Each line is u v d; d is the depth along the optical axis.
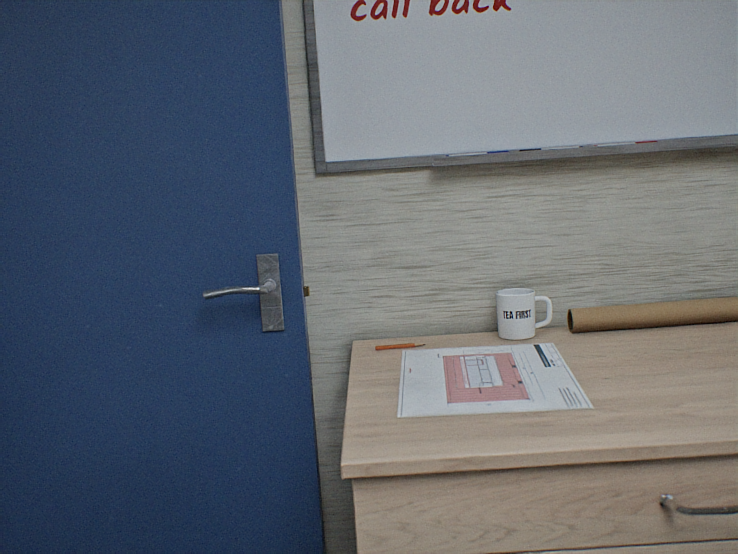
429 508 1.219
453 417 1.356
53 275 1.738
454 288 1.903
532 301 1.807
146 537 1.820
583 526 1.223
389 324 1.916
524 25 1.804
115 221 1.716
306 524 1.802
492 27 1.805
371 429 1.327
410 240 1.887
